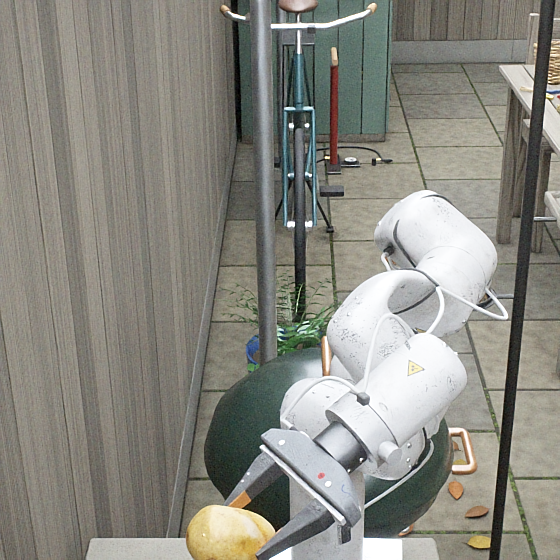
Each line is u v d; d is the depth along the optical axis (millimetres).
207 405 3367
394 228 1308
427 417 1035
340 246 4415
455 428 2063
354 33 5313
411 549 1497
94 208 1701
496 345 3668
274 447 1045
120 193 1954
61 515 1454
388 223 1329
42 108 1358
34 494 1303
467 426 3238
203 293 3628
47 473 1371
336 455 1010
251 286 4103
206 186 3781
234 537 970
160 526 2472
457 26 6804
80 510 1575
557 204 2263
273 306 2503
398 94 6312
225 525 972
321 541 1320
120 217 1952
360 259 4300
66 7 1508
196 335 3365
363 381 1024
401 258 1427
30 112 1297
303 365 1980
